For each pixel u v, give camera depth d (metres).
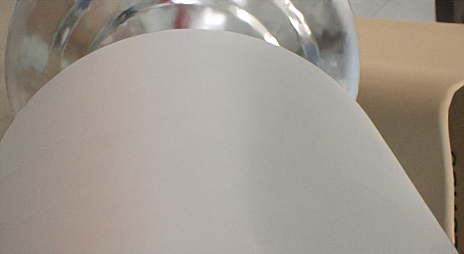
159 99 0.134
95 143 0.125
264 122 0.128
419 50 0.391
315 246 0.098
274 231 0.100
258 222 0.101
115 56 0.157
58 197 0.113
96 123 0.131
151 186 0.109
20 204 0.117
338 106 0.150
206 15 0.216
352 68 0.237
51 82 0.163
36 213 0.112
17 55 0.232
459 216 0.497
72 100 0.145
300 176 0.114
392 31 0.467
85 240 0.100
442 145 0.304
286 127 0.128
